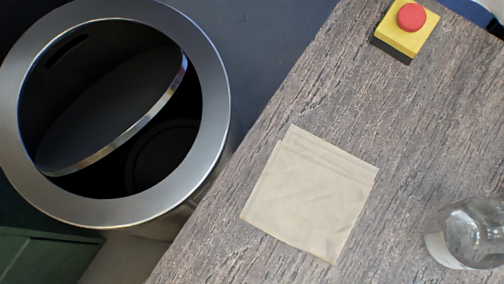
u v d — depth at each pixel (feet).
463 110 2.840
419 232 2.735
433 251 2.551
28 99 3.308
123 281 5.232
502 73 2.870
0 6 3.735
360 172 2.787
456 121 2.830
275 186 2.776
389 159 2.803
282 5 5.693
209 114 2.961
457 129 2.823
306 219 2.744
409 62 2.835
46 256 4.123
